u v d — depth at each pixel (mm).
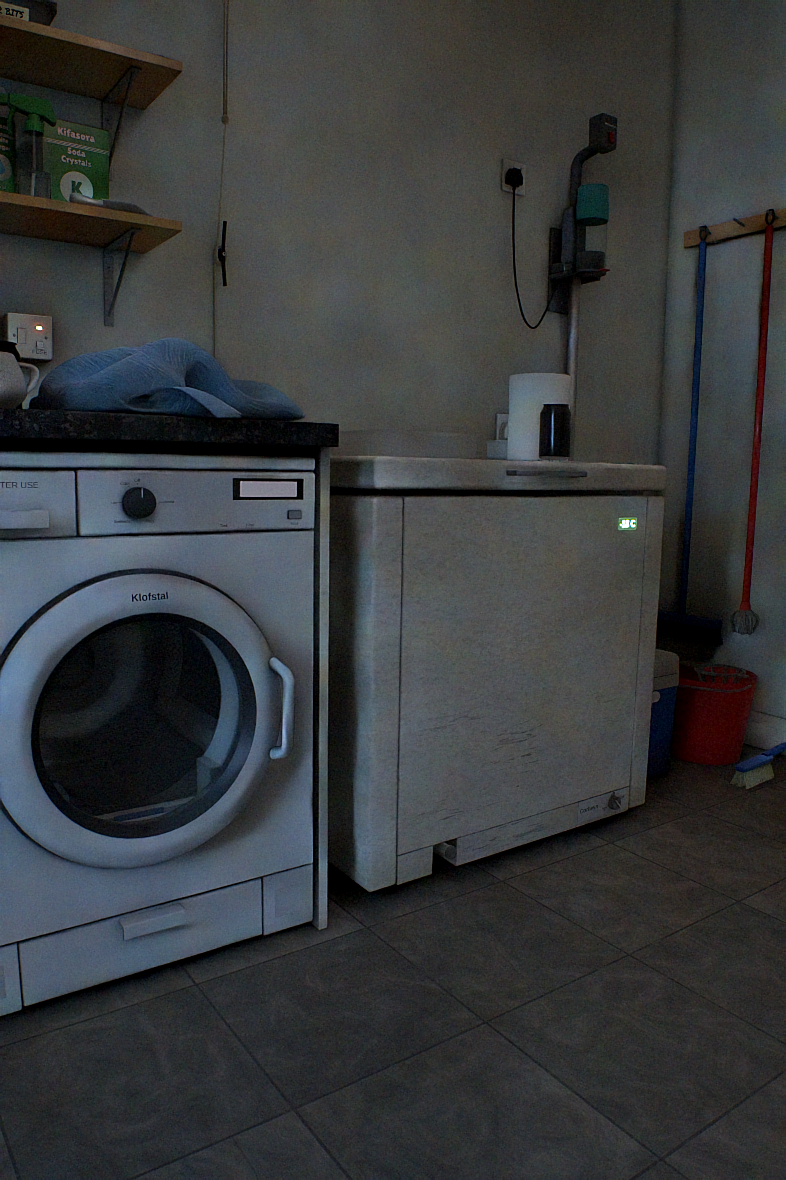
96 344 1768
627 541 1873
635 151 2609
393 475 1489
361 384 2151
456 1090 1124
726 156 2549
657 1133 1046
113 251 1762
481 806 1721
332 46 1982
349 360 2122
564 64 2400
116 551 1227
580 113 2458
